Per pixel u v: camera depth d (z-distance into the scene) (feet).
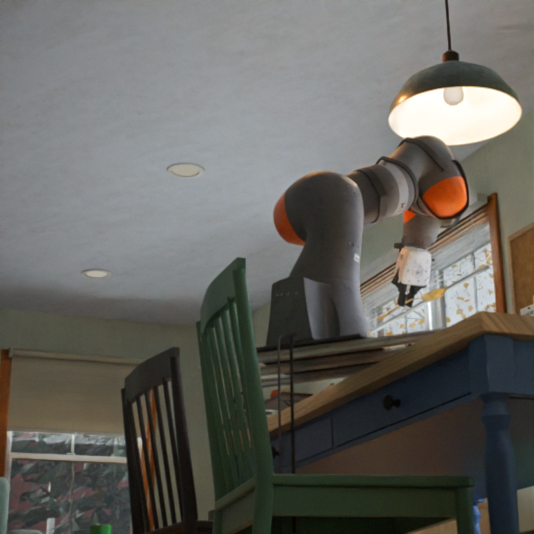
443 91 11.069
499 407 7.306
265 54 15.263
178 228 21.171
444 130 11.597
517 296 16.691
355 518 8.438
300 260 8.751
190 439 26.342
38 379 25.194
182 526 9.186
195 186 19.357
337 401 9.198
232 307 7.601
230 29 14.639
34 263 22.727
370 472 10.301
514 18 14.600
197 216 20.640
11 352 24.982
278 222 9.106
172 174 18.791
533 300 16.311
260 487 7.062
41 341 25.613
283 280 8.553
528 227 16.610
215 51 15.148
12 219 20.501
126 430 10.434
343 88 16.230
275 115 16.959
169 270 23.376
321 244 8.698
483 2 14.223
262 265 23.262
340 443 9.251
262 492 7.047
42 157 18.085
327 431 9.496
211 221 20.891
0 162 18.212
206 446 26.450
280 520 7.745
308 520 8.330
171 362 9.541
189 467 9.297
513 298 16.730
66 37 14.699
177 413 9.415
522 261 16.687
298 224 8.937
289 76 15.852
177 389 9.471
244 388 7.458
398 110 11.251
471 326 7.454
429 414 8.058
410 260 11.288
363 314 8.712
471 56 15.484
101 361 25.826
